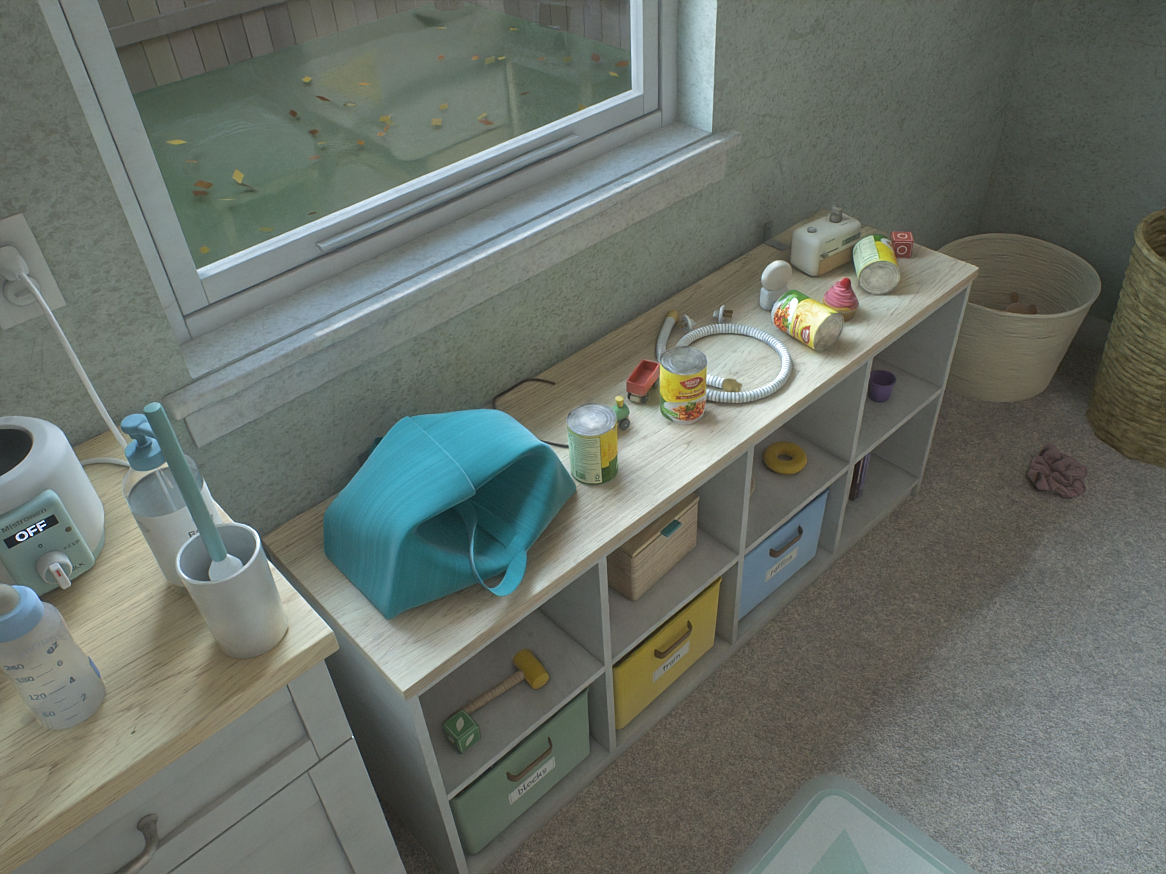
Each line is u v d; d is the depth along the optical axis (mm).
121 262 1064
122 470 1071
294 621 890
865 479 2174
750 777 1700
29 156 952
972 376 2428
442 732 1431
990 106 2404
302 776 972
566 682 1487
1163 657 1843
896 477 2174
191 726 809
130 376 1134
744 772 1708
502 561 1256
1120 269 2458
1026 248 2519
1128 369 2167
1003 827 1605
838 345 1647
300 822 1018
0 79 904
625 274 1697
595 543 1322
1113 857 1557
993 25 2218
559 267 1568
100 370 1105
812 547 1964
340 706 962
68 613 913
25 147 945
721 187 1775
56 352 1060
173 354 1160
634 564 1539
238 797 918
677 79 1681
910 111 2134
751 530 1713
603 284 1667
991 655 1869
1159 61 2164
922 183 2339
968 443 2345
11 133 931
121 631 892
